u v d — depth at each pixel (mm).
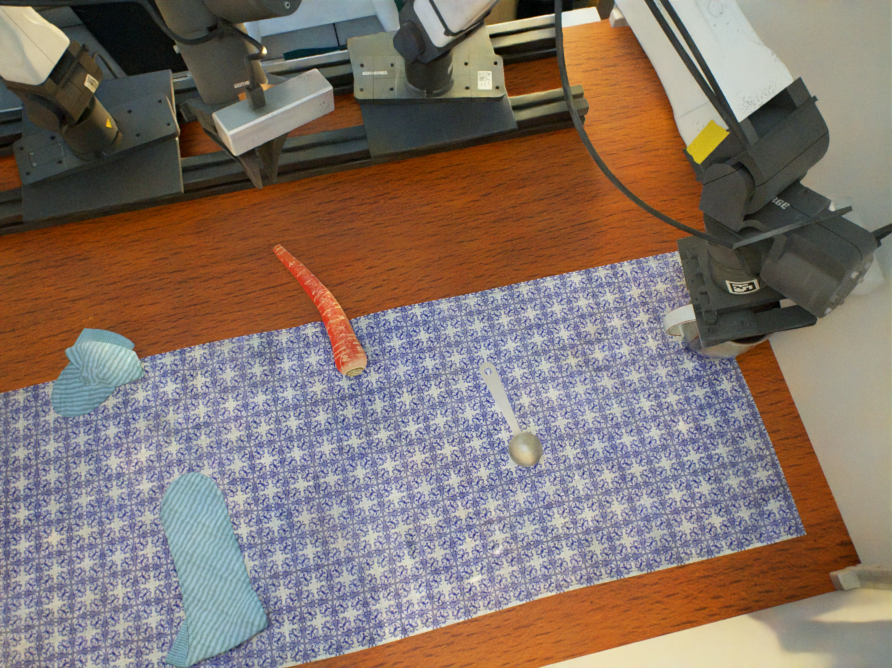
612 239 802
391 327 760
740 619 639
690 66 387
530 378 739
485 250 796
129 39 1690
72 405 722
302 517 686
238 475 701
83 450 709
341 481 696
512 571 669
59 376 734
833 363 651
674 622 654
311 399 730
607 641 648
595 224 809
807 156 427
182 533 676
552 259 792
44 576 665
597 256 794
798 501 695
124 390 733
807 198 457
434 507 690
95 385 723
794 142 420
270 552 674
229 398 730
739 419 724
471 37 851
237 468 704
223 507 685
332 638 647
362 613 655
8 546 675
